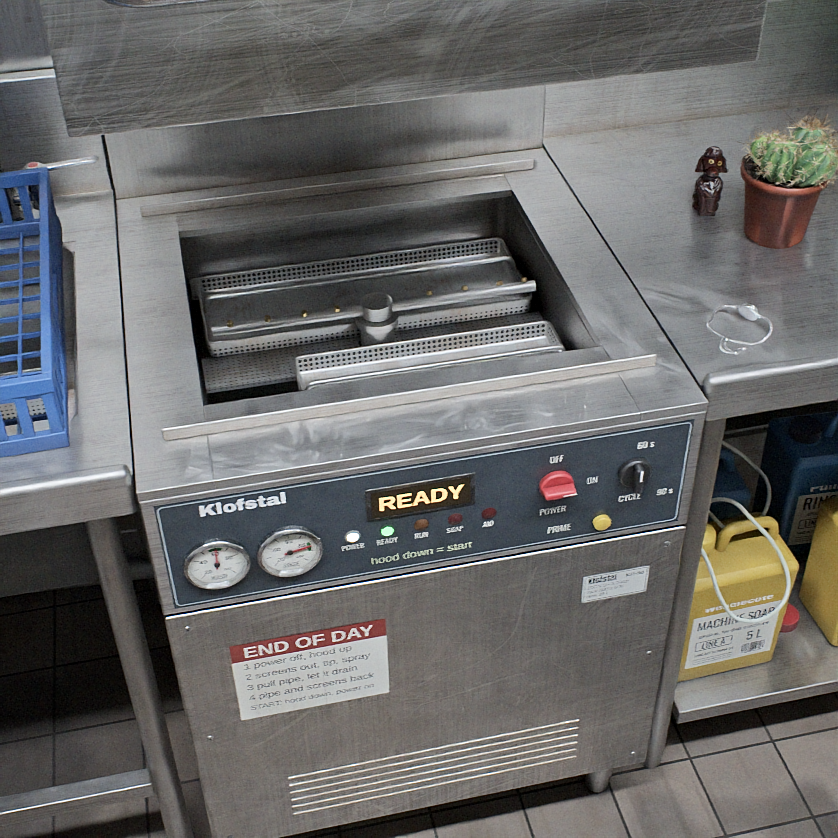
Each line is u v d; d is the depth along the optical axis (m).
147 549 2.253
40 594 2.381
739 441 2.470
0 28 1.714
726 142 1.959
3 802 1.764
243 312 1.795
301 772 1.734
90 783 1.786
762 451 2.446
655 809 2.000
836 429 2.130
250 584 1.476
